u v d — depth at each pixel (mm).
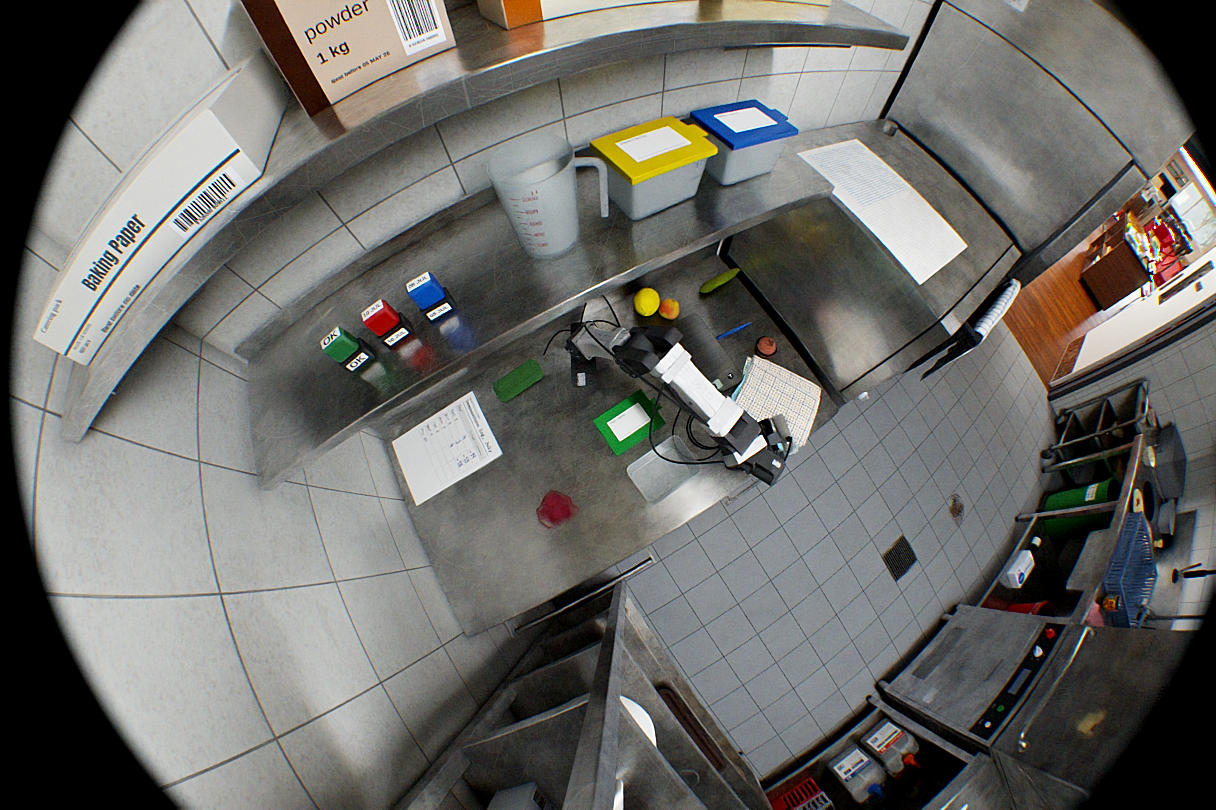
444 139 438
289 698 250
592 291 514
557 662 759
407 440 945
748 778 1032
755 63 562
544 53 200
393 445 939
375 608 540
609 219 556
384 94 187
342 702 325
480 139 472
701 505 897
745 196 581
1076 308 2265
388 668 464
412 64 207
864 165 728
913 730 900
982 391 1926
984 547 1555
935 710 874
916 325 630
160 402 264
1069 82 301
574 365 1020
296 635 332
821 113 782
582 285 510
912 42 608
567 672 743
